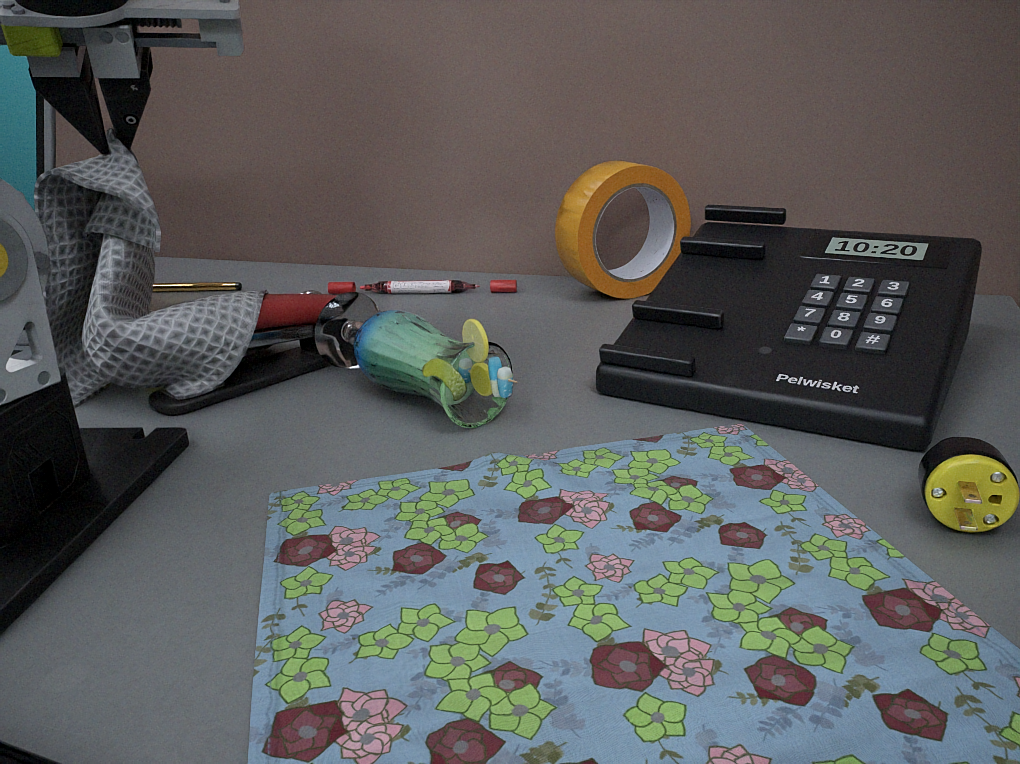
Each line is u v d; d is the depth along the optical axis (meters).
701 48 0.708
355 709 0.290
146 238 0.511
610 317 0.684
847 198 0.712
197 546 0.392
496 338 0.648
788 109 0.703
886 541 0.370
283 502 0.424
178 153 0.910
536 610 0.335
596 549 0.373
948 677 0.293
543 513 0.401
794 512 0.395
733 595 0.339
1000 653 0.303
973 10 0.640
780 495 0.410
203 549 0.389
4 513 0.379
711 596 0.339
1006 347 0.584
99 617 0.346
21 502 0.388
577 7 0.728
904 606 0.329
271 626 0.333
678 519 0.393
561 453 0.460
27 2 0.435
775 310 0.543
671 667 0.302
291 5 0.810
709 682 0.295
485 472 0.442
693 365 0.500
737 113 0.716
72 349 0.582
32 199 0.616
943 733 0.271
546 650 0.313
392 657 0.313
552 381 0.561
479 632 0.324
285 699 0.296
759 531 0.381
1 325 0.375
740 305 0.555
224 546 0.391
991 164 0.671
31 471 0.394
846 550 0.365
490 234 0.827
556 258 0.814
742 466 0.438
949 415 0.488
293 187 0.880
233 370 0.545
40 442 0.401
